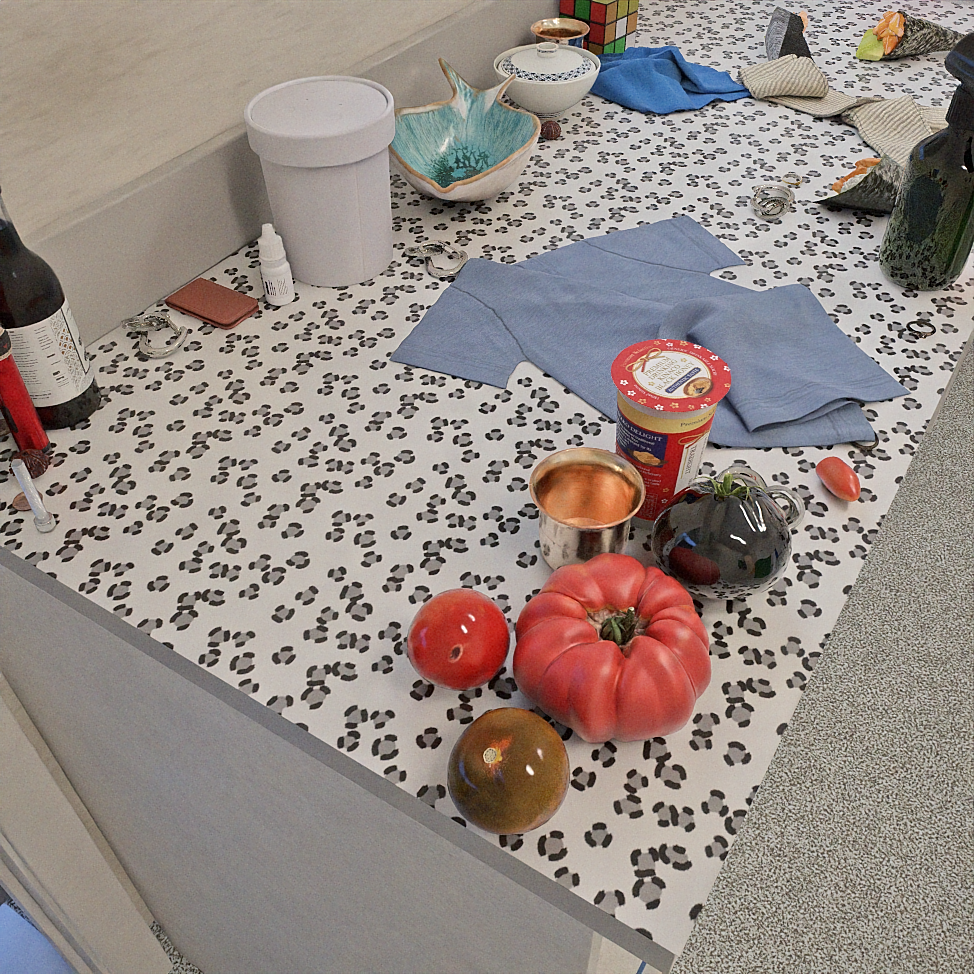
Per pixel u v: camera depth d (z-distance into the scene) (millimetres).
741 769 500
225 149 827
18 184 696
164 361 763
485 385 737
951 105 742
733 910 1334
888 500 642
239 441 692
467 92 1010
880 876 1367
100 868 1062
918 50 1194
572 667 482
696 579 542
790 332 771
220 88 823
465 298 820
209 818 759
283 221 808
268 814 662
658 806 486
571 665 483
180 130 803
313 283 839
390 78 982
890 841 1404
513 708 468
